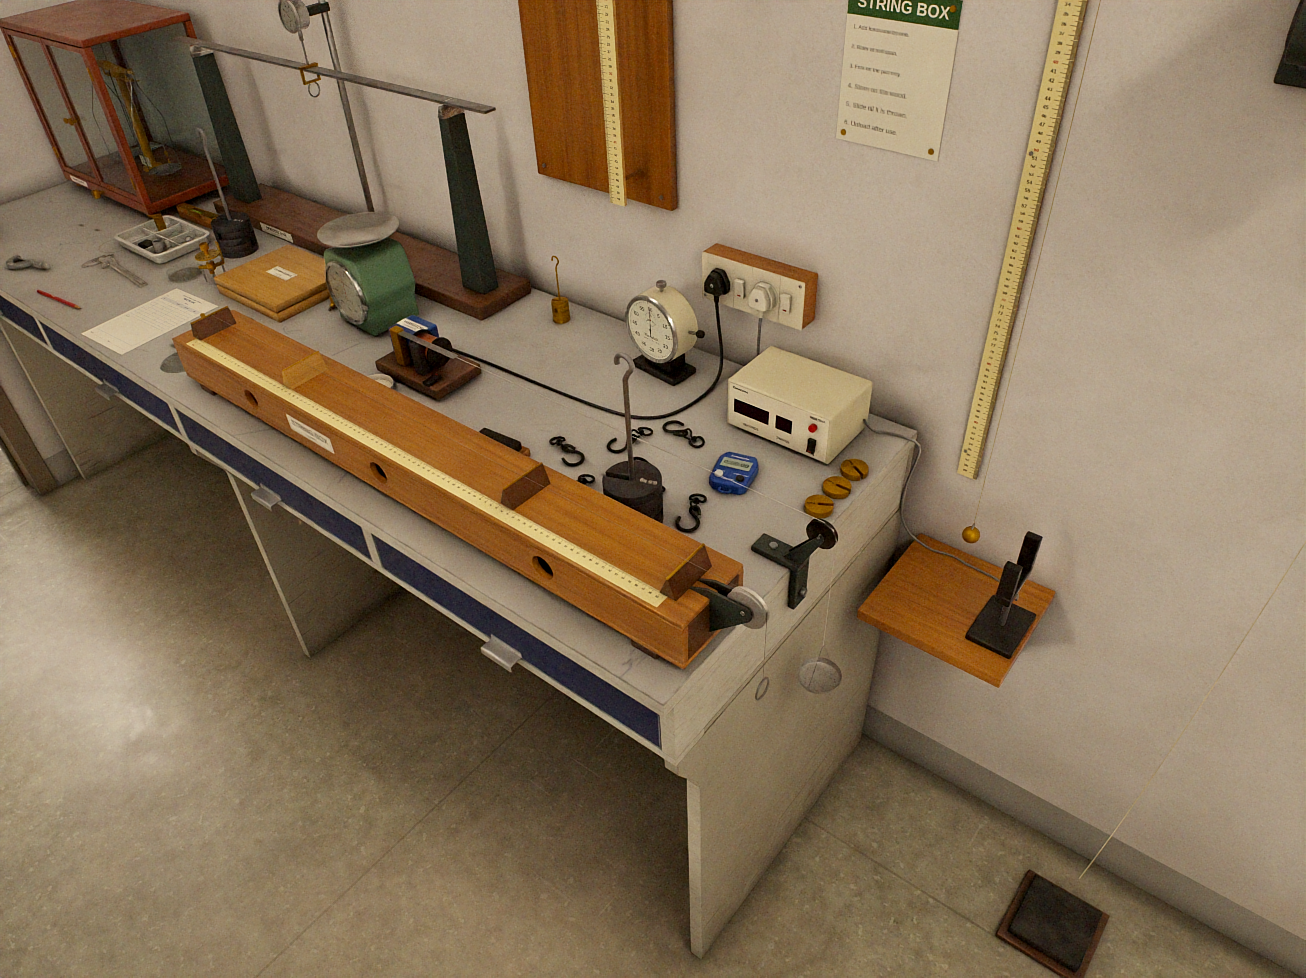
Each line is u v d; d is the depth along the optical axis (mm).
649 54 1347
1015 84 1067
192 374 1569
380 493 1344
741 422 1409
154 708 2053
